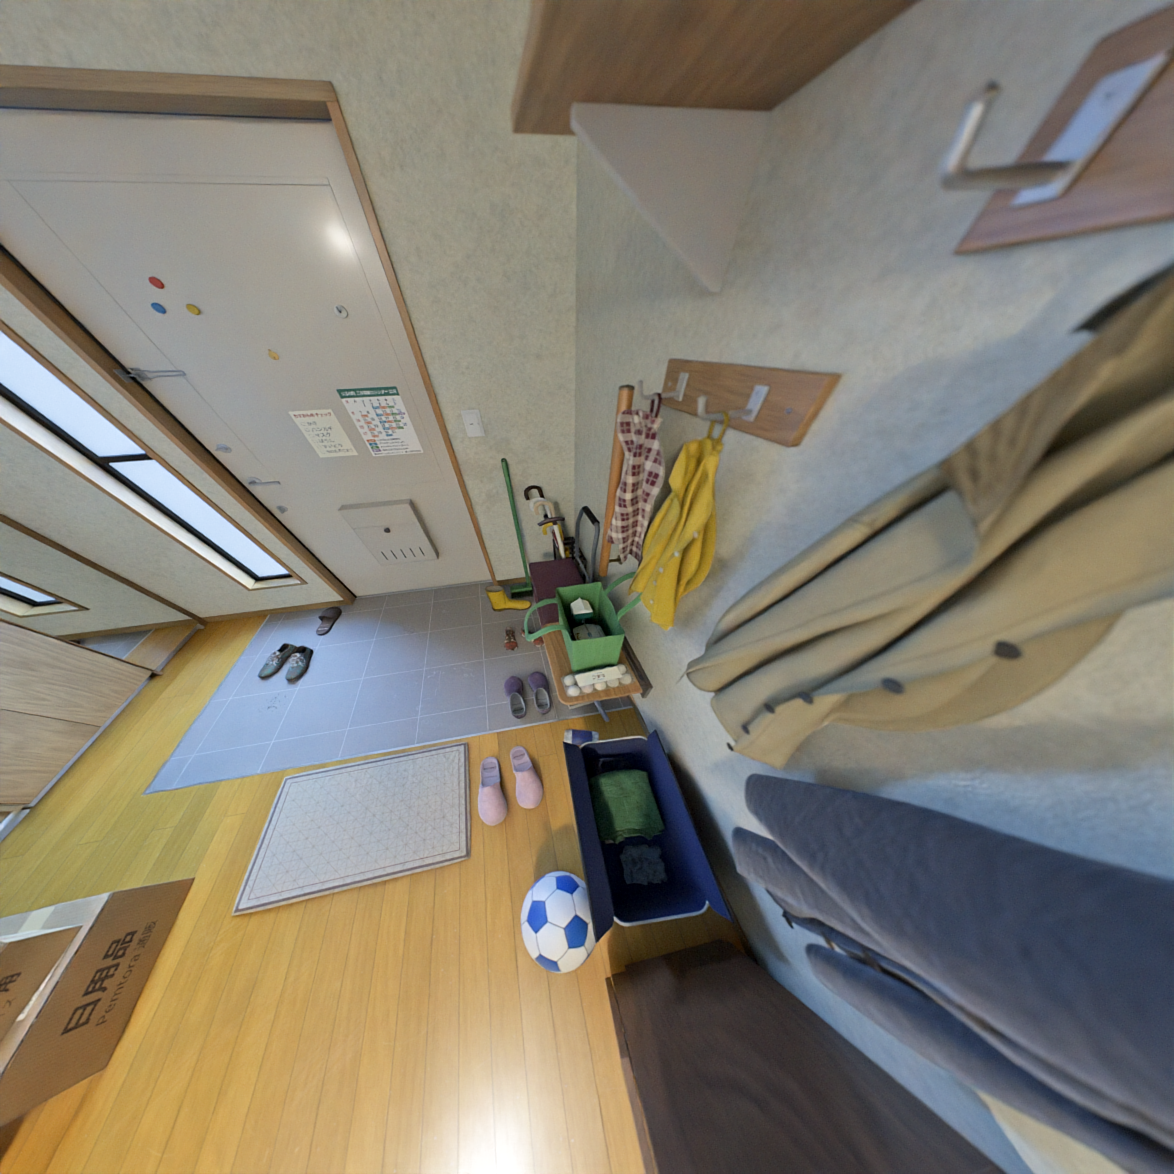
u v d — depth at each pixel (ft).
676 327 1.848
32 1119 2.269
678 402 1.904
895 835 1.017
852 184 0.937
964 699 0.873
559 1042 2.453
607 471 3.518
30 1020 2.174
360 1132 2.197
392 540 5.458
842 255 0.999
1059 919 0.639
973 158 0.721
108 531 4.457
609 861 3.266
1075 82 0.567
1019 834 0.898
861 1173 1.062
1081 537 0.568
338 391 3.759
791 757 1.715
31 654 3.966
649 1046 1.785
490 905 3.055
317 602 6.424
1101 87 0.539
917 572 0.756
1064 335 0.660
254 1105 2.286
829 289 1.054
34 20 1.860
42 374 3.262
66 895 3.200
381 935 2.922
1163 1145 0.611
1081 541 0.569
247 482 4.442
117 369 3.207
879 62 0.830
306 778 3.972
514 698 4.739
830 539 0.951
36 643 4.026
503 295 3.178
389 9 2.003
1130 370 0.520
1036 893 0.685
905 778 1.165
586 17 0.752
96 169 2.375
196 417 3.729
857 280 0.976
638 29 0.787
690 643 2.537
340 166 2.543
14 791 3.620
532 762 4.066
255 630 6.100
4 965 2.163
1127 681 0.679
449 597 6.706
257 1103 2.292
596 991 2.638
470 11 2.050
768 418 1.329
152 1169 2.118
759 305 1.311
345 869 3.275
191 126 2.304
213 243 2.741
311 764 4.127
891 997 1.080
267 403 3.738
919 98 0.778
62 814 3.763
